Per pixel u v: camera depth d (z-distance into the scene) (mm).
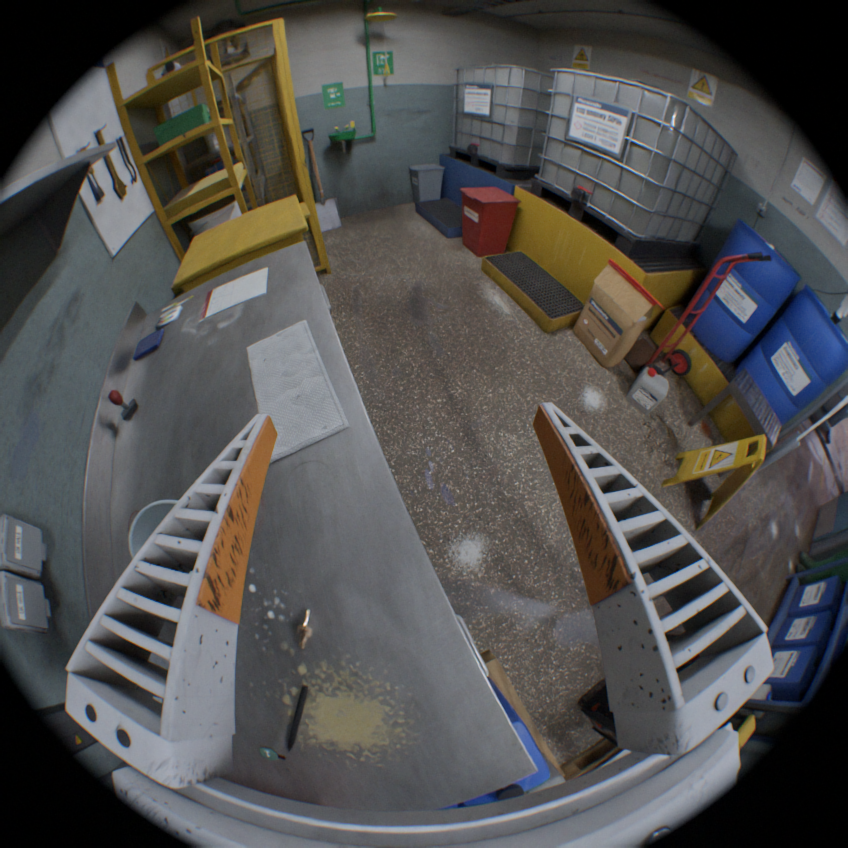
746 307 980
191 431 486
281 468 451
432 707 276
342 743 240
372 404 1548
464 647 322
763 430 877
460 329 1807
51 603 146
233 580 59
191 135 578
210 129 658
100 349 471
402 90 1665
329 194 2471
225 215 1047
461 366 1662
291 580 366
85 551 276
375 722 263
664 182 848
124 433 486
